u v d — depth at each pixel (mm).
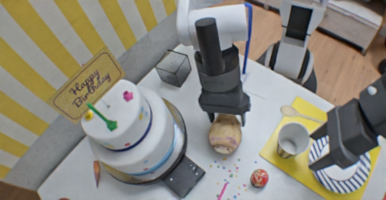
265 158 536
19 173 511
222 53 382
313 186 477
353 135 271
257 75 681
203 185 526
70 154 619
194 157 570
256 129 587
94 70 352
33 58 424
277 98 628
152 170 502
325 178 476
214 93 446
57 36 450
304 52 777
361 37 1439
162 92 697
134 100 423
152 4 635
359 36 1447
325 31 1715
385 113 231
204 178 536
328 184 462
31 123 490
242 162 544
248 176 523
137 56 703
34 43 410
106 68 372
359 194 441
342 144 285
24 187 544
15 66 394
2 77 378
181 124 558
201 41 328
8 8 326
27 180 546
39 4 377
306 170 502
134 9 593
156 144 449
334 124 321
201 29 313
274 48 861
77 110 362
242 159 549
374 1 1409
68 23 457
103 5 508
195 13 357
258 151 554
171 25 754
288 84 647
